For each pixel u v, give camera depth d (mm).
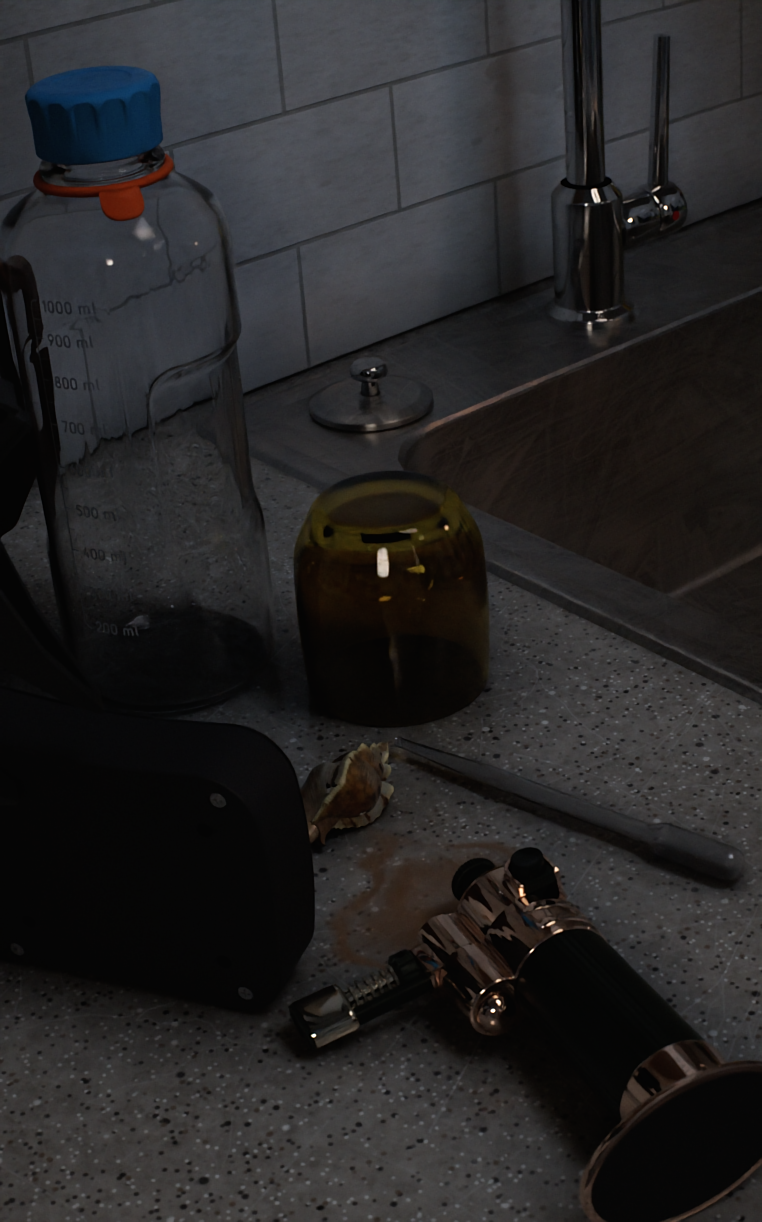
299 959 649
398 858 712
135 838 619
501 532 923
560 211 1113
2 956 672
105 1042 635
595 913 676
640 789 739
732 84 1269
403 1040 627
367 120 1080
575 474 1117
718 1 1233
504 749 769
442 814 734
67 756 614
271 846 605
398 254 1130
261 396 1089
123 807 614
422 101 1101
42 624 585
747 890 681
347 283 1112
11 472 844
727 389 1184
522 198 1179
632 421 1136
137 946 645
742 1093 541
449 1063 616
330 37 1042
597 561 1151
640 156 1235
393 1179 574
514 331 1141
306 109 1049
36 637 586
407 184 1115
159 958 644
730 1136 545
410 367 1105
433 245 1145
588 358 1100
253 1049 628
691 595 1203
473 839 719
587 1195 530
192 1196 572
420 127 1107
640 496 1160
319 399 1057
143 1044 633
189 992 647
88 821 623
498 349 1119
